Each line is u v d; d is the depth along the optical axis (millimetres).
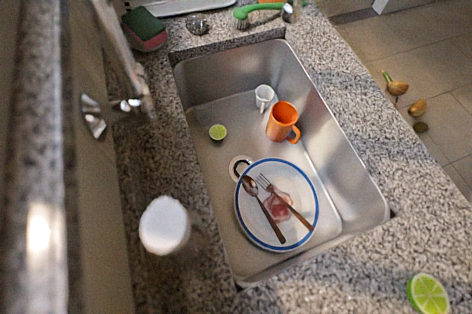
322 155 608
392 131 477
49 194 146
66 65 206
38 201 144
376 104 506
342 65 554
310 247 568
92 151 267
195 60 591
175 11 609
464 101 1708
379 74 1788
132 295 269
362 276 354
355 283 350
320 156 618
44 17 218
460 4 2266
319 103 561
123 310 236
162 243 175
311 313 330
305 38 591
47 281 125
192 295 332
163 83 502
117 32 211
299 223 578
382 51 1906
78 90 275
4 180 148
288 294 339
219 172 644
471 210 410
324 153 596
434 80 1788
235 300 332
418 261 368
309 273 353
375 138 467
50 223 138
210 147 677
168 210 186
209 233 371
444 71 1839
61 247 134
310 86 578
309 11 641
